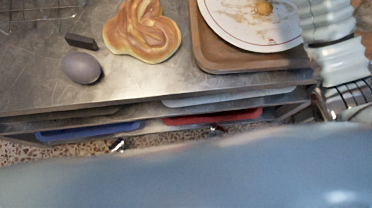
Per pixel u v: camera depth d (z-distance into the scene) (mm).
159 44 605
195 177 111
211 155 123
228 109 1027
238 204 101
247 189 105
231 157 120
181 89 633
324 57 425
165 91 630
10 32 646
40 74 628
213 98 849
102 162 130
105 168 123
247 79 644
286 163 114
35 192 112
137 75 636
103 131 1154
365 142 125
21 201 108
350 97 412
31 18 655
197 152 127
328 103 416
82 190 110
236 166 115
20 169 132
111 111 829
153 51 607
